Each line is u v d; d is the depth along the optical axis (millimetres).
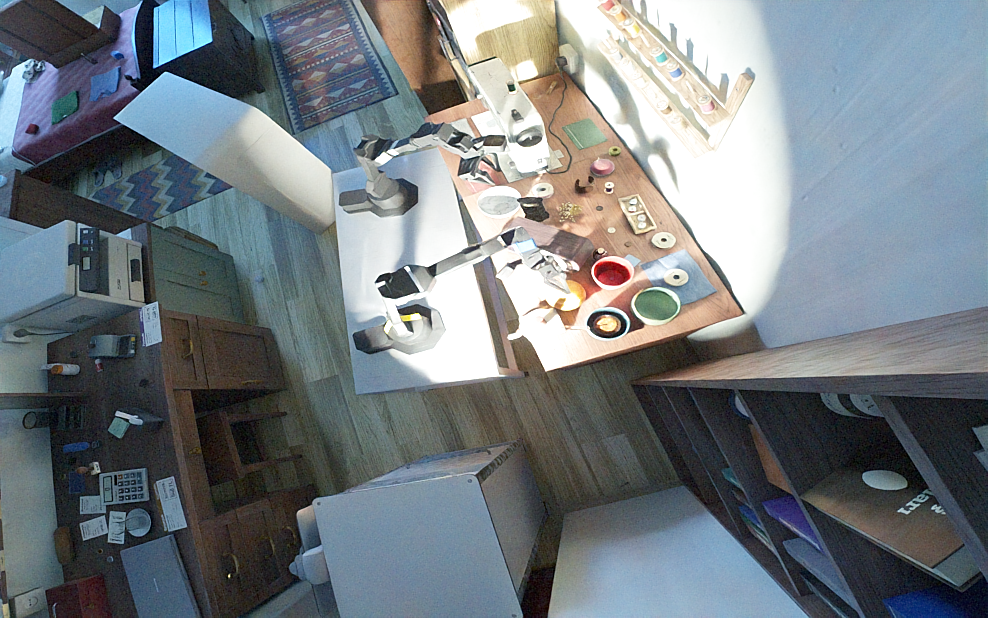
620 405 1756
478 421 1861
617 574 983
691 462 1273
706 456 996
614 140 1297
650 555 1040
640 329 1112
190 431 1411
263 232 2447
